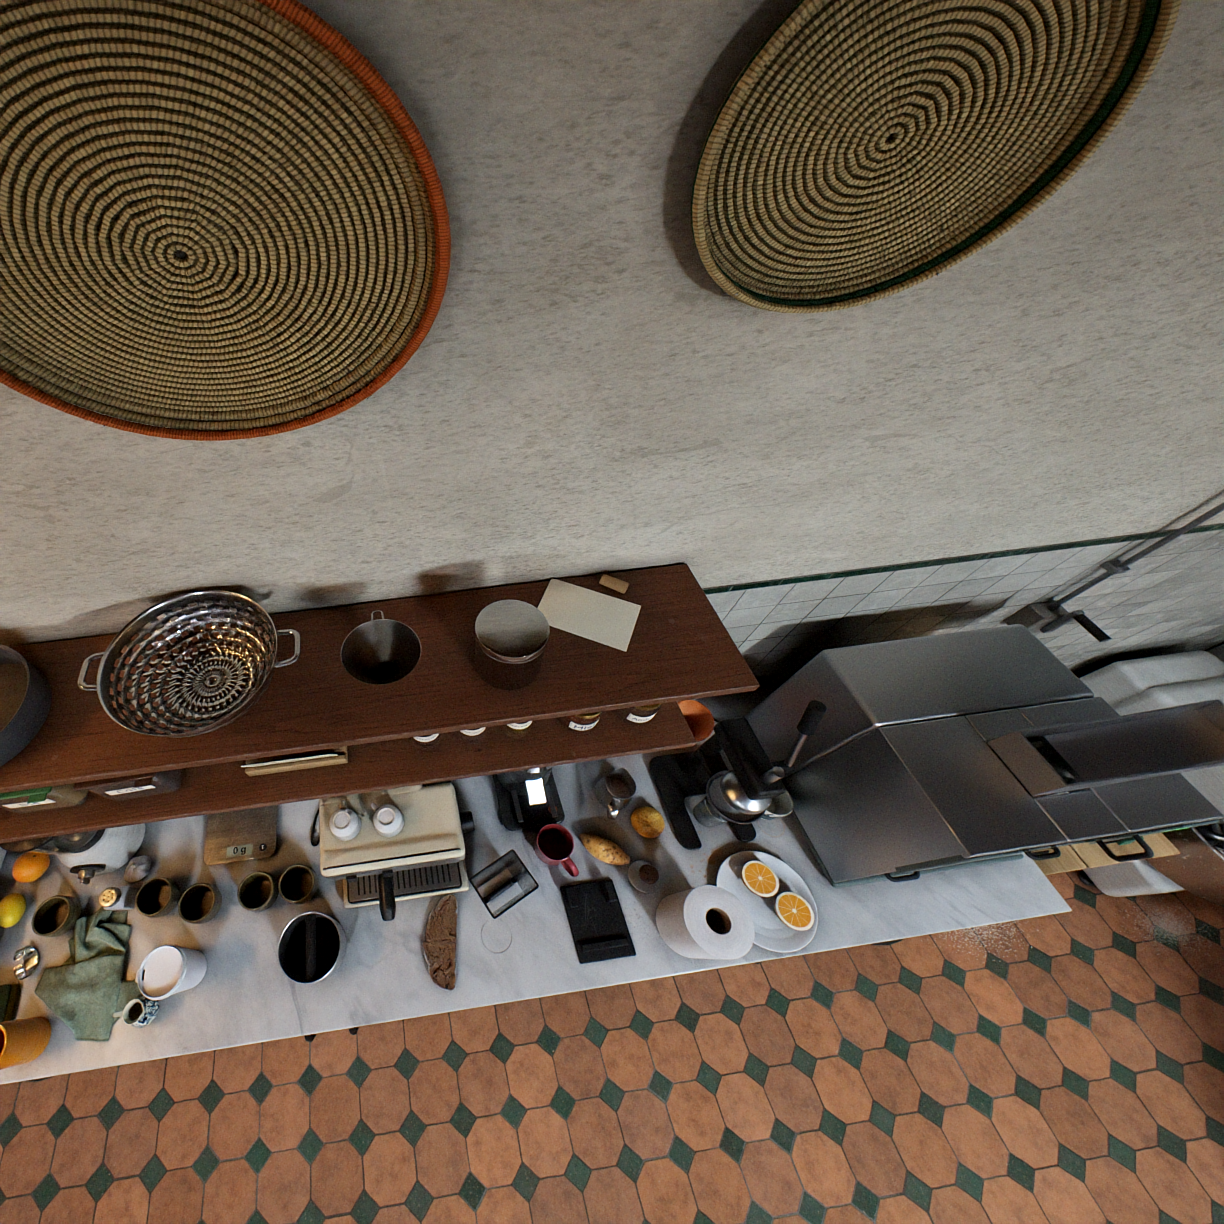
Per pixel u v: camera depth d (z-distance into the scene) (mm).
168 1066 1780
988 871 1351
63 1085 1760
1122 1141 1592
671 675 893
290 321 554
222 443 682
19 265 482
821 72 445
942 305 652
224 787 1097
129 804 1083
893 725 1124
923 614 1396
